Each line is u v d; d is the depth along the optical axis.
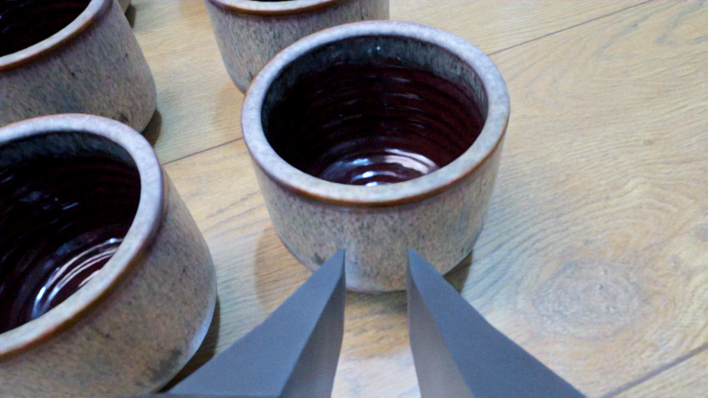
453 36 0.168
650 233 0.199
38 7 0.240
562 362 0.171
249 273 0.202
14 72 0.182
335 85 0.192
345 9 0.196
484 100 0.157
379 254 0.149
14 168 0.164
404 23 0.175
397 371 0.173
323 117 0.201
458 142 0.192
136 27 0.321
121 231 0.197
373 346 0.179
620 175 0.219
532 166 0.225
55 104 0.198
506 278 0.192
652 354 0.170
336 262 0.116
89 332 0.120
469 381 0.073
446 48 0.169
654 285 0.186
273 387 0.073
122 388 0.142
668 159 0.222
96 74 0.203
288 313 0.094
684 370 0.166
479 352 0.080
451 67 0.172
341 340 0.116
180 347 0.154
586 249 0.197
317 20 0.194
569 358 0.171
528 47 0.279
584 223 0.205
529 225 0.206
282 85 0.173
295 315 0.093
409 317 0.115
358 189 0.131
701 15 0.285
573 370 0.169
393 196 0.129
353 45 0.180
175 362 0.155
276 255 0.206
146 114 0.237
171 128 0.259
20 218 0.176
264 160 0.141
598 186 0.216
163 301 0.139
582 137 0.234
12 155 0.160
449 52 0.169
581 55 0.271
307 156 0.207
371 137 0.216
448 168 0.133
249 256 0.207
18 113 0.194
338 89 0.195
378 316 0.186
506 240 0.202
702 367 0.166
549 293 0.187
